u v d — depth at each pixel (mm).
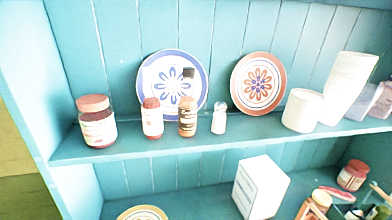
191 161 702
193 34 480
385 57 676
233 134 489
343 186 824
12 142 524
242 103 572
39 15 367
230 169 778
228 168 772
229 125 528
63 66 449
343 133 546
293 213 704
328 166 949
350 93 499
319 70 634
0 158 539
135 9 423
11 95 288
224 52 524
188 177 741
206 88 529
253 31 513
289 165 865
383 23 602
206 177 767
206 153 700
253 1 475
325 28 561
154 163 664
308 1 495
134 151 405
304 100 479
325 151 879
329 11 537
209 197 743
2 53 272
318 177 877
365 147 824
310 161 891
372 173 804
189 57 500
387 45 653
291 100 512
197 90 530
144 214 657
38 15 364
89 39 431
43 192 632
